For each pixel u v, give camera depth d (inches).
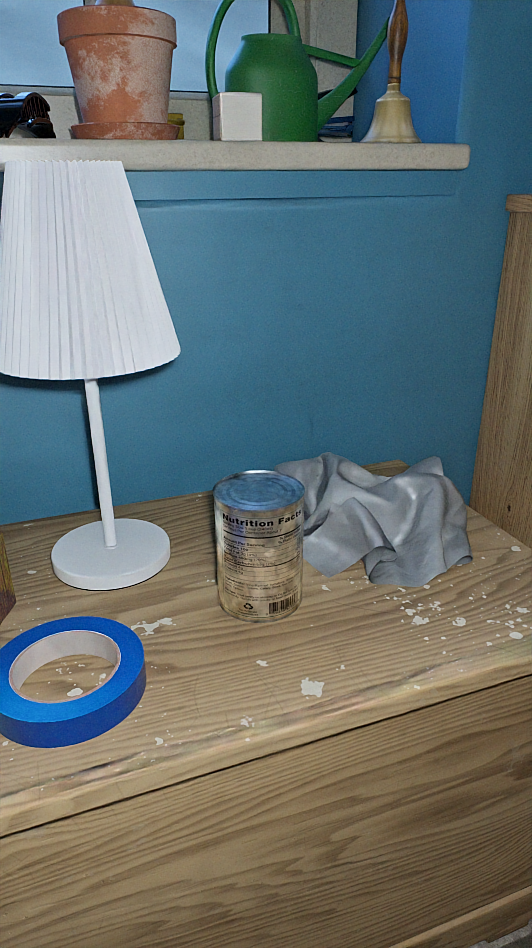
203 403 33.65
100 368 20.22
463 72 32.13
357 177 31.90
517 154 34.41
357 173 31.83
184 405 33.32
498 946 29.74
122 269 20.23
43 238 19.39
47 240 19.52
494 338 38.09
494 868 27.27
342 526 25.33
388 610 23.20
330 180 31.49
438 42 33.50
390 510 25.87
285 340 33.89
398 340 36.29
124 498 34.17
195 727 18.28
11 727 17.62
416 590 24.32
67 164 18.95
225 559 22.12
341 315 34.46
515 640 21.62
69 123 37.70
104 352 20.29
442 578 25.04
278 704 19.06
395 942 26.77
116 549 25.98
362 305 34.66
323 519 26.47
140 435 33.12
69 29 28.74
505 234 36.05
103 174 19.74
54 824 17.78
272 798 20.55
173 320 31.42
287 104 32.55
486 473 40.67
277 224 31.38
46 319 19.91
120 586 24.46
